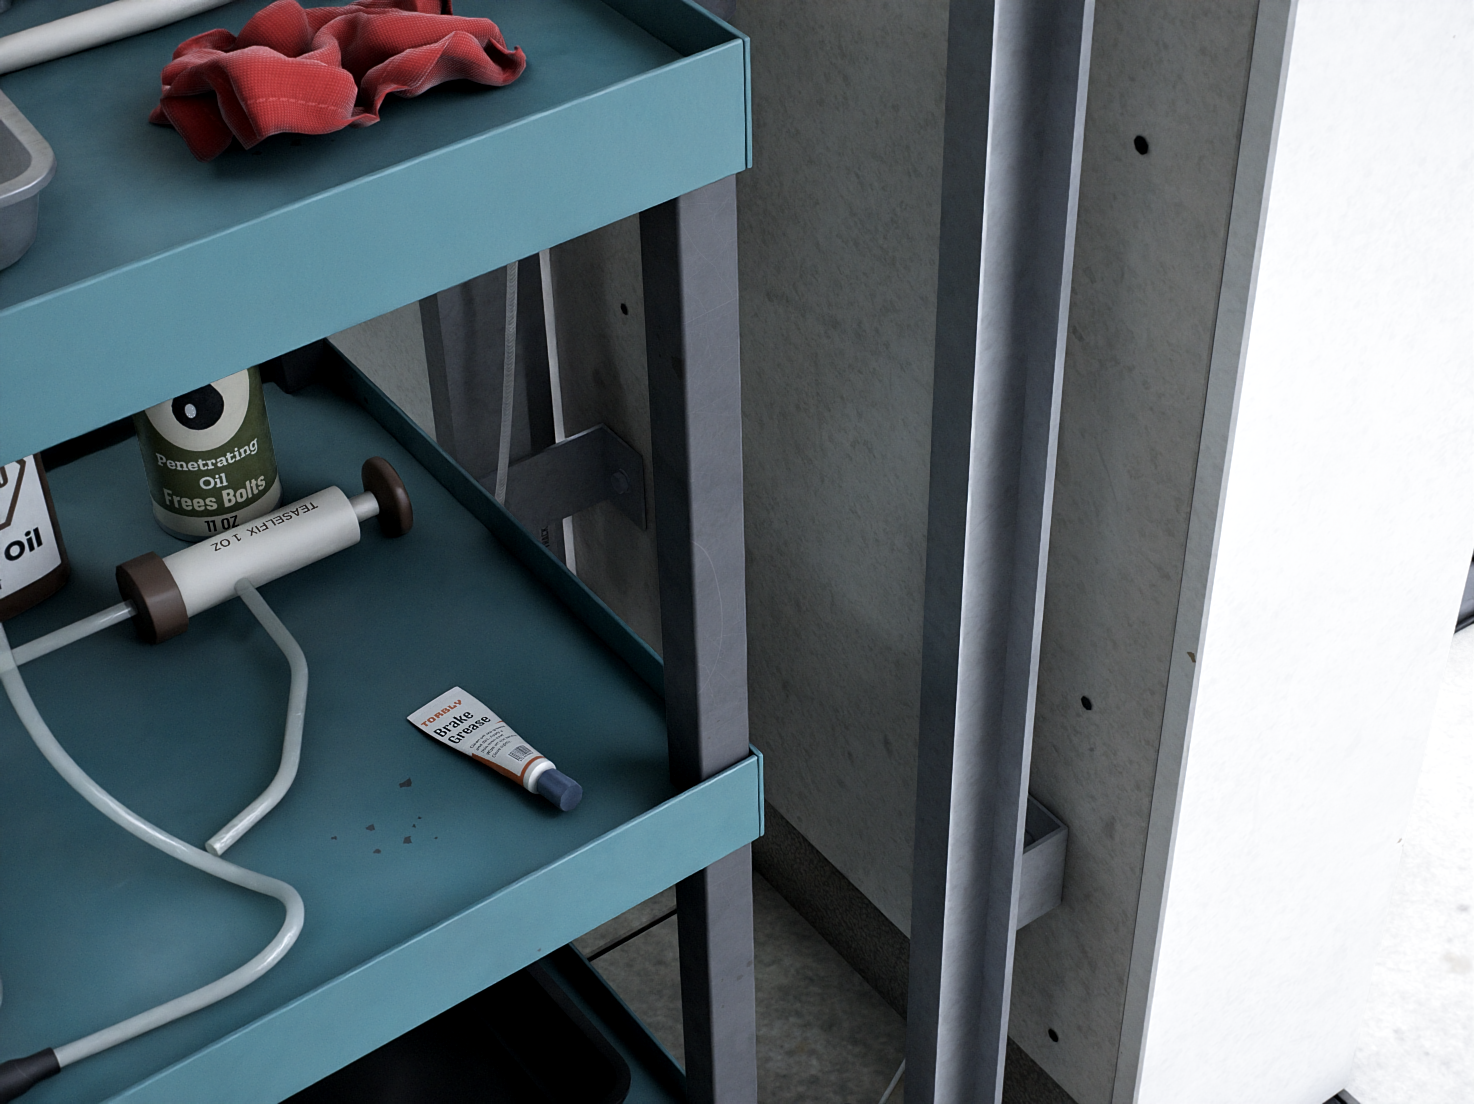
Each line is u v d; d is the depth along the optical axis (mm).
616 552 1604
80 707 1113
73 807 1064
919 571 1282
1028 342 1014
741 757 1048
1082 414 1102
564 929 1030
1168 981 1264
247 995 981
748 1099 1206
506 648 1138
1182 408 1039
